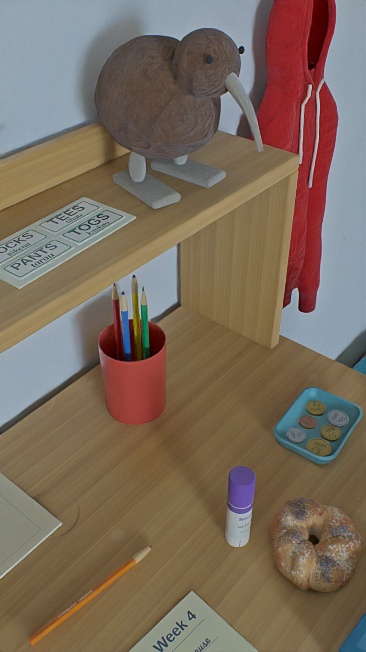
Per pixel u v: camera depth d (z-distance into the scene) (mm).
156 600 578
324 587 574
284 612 570
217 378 808
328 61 1011
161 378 722
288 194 713
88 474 690
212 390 791
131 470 694
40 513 647
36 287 498
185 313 915
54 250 536
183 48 517
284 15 771
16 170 590
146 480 683
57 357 780
